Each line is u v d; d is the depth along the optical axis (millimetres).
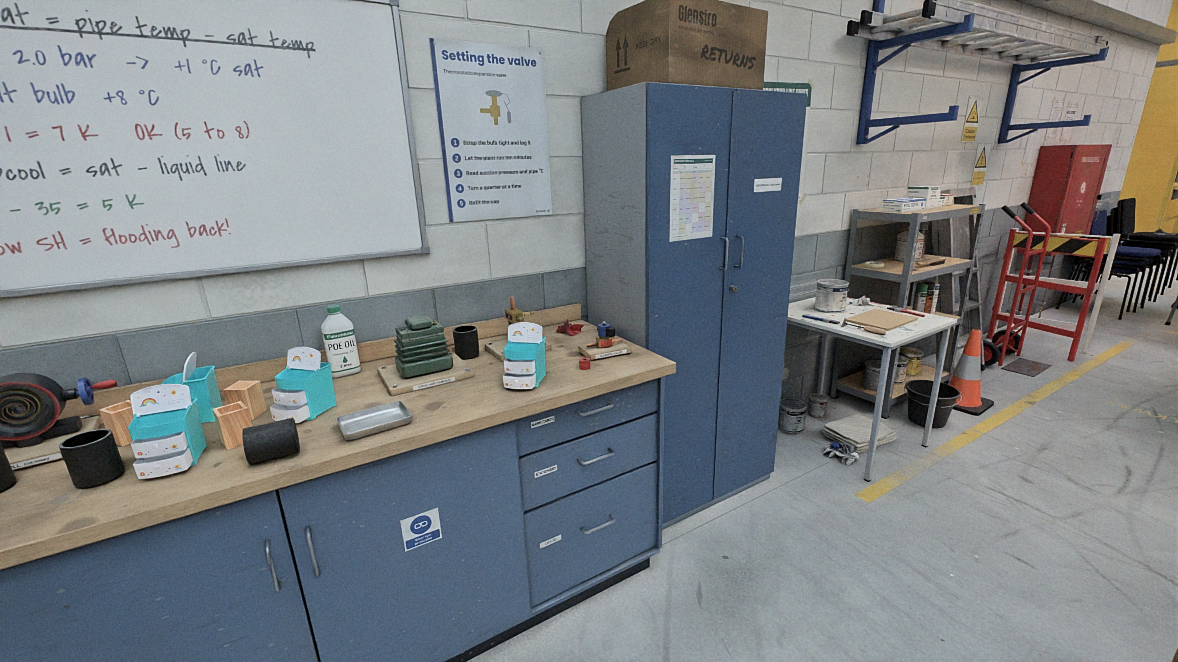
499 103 1855
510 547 1584
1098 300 3964
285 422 1206
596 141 1972
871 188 3179
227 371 1598
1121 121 5112
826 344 3249
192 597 1147
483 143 1859
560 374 1656
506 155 1914
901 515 2305
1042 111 4150
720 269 2015
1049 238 3983
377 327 1824
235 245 1536
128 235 1405
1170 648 1654
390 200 1732
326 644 1342
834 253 3139
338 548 1297
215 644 1197
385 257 1781
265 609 1238
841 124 2882
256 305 1614
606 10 1988
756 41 1919
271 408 1370
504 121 1880
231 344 1604
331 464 1208
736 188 1967
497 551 1561
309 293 1684
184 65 1381
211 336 1572
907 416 3183
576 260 2189
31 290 1327
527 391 1537
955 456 2745
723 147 1883
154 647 1131
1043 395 3405
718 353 2140
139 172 1385
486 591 1576
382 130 1668
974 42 3196
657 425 1842
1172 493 2399
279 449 1184
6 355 1346
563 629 1785
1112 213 5274
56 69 1261
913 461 2709
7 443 1239
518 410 1444
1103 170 4519
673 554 2113
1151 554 2041
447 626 1531
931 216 2871
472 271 1958
